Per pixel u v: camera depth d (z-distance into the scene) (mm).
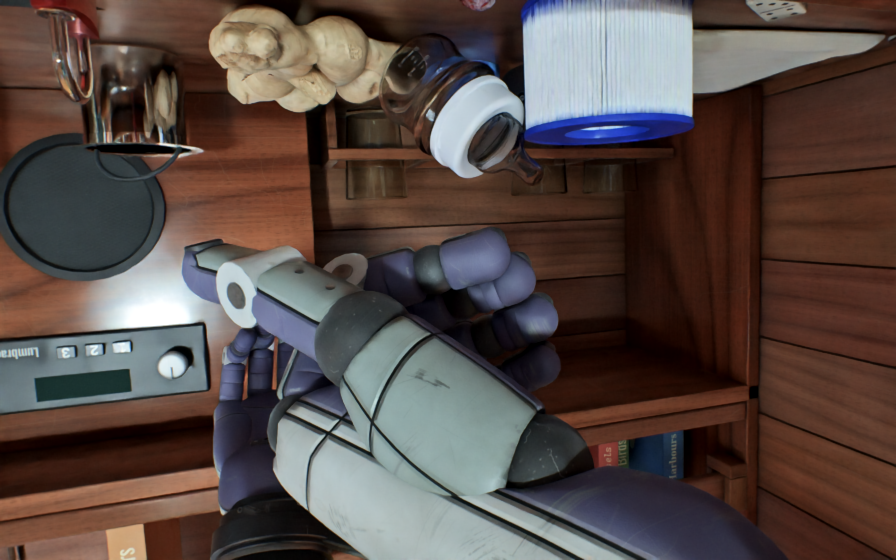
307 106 457
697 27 417
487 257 152
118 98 402
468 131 363
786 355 619
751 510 668
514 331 171
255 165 579
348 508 113
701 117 692
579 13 325
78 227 538
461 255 153
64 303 540
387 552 108
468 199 789
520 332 171
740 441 667
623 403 606
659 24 322
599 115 325
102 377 547
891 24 427
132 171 546
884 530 528
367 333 119
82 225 538
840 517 570
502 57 477
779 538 645
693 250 721
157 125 415
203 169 565
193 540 721
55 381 536
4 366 524
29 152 517
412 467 105
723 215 669
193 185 564
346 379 117
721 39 420
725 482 660
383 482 109
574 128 350
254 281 135
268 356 404
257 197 582
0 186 513
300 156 591
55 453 532
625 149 719
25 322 533
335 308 123
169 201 559
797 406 610
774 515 650
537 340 173
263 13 327
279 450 128
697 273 717
